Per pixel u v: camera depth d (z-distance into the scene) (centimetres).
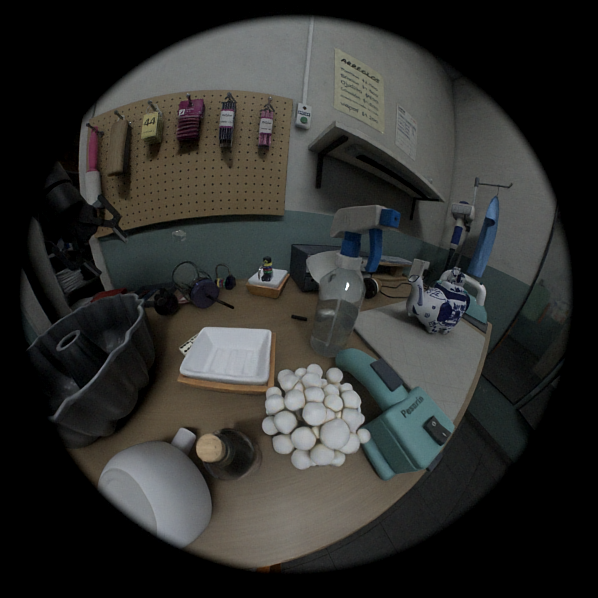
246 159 30.6
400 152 41.6
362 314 32.9
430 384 15.4
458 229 42.9
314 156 36.7
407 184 39.8
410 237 68.9
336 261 17.9
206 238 39.4
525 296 27.3
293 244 49.0
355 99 25.9
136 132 13.2
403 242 68.6
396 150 40.8
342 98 25.4
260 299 38.1
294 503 5.8
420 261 58.4
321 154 35.2
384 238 62.7
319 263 37.9
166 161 22.4
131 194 22.0
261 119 23.2
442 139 39.8
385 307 36.6
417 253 78.2
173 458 5.3
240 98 19.3
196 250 39.9
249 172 32.9
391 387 11.1
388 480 6.7
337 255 17.4
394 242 66.2
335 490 6.8
